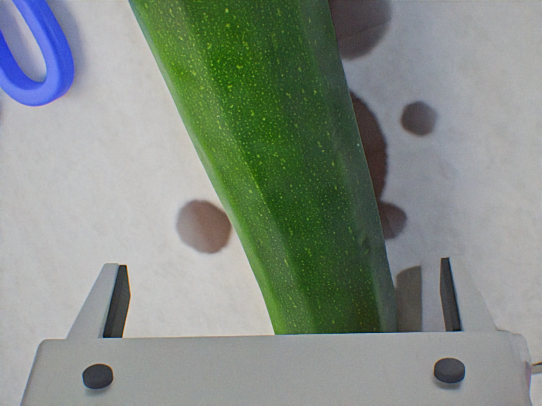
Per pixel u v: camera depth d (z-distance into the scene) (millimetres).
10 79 401
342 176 319
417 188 341
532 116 314
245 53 299
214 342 240
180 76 308
